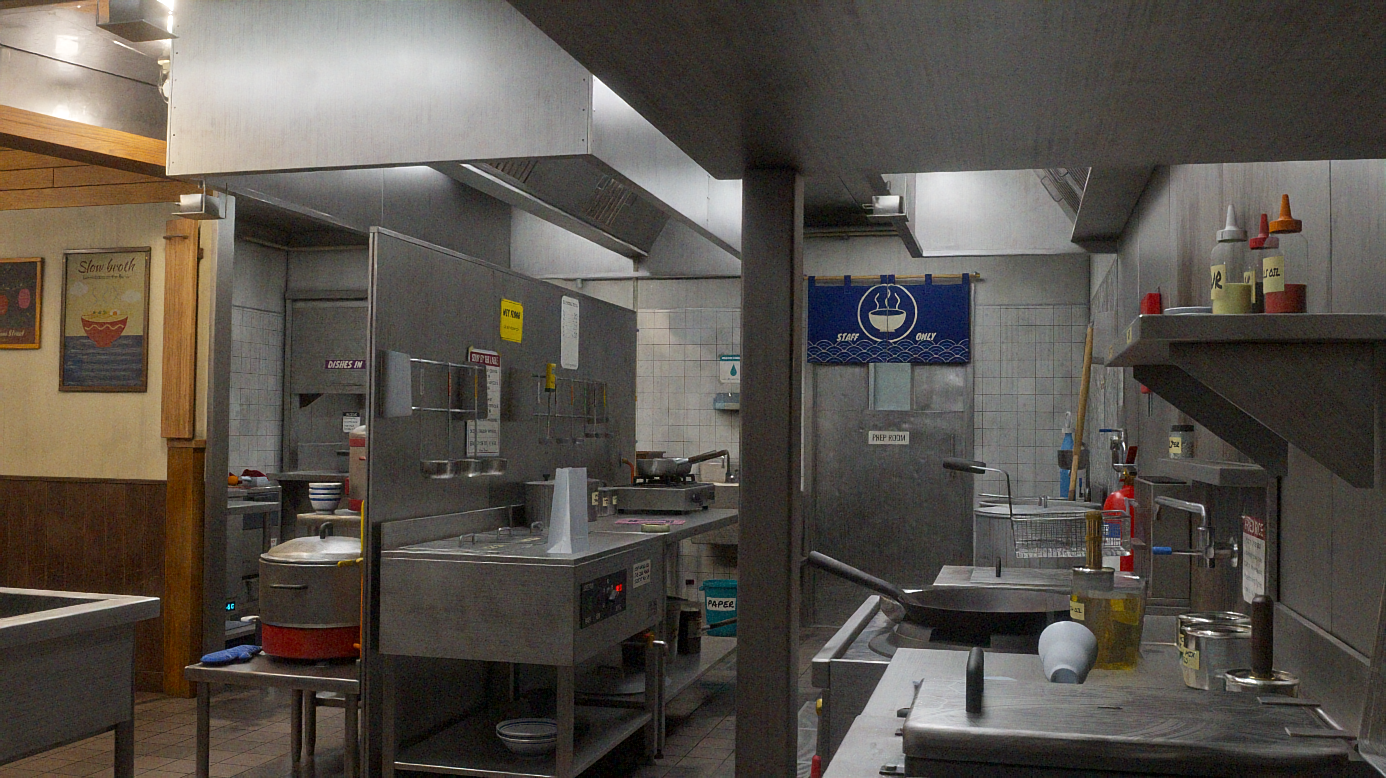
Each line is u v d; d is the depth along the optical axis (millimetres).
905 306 7389
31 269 5600
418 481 3941
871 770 1197
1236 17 453
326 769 4218
